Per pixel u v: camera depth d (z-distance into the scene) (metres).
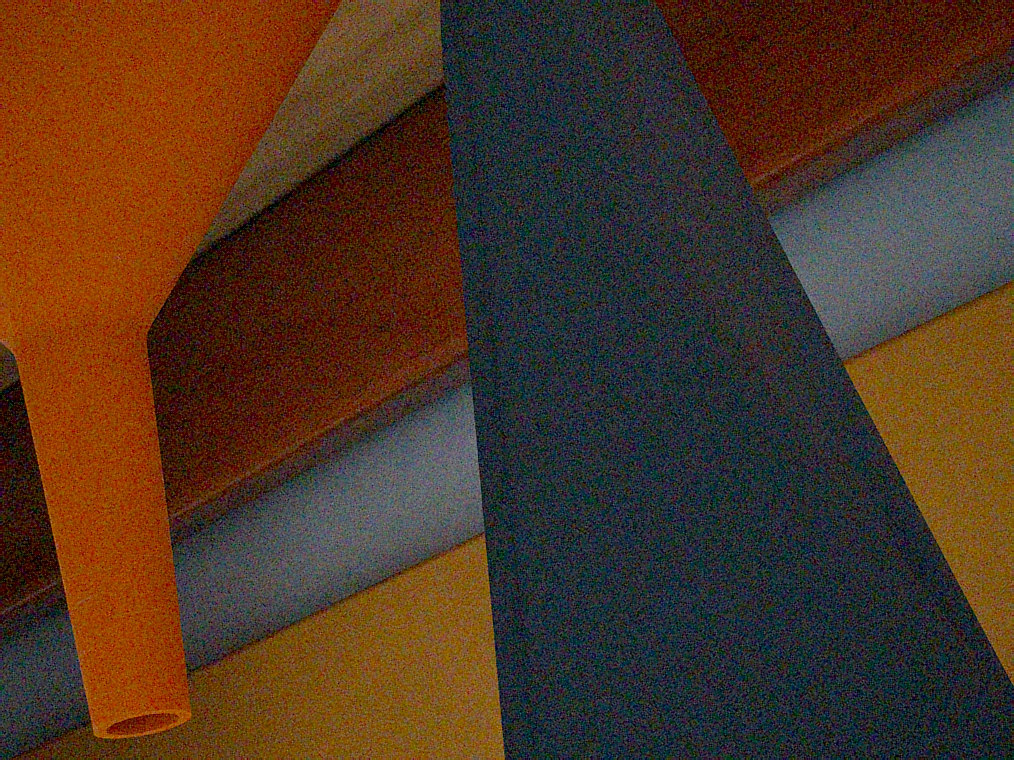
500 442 0.068
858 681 0.057
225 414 0.461
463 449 0.434
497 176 0.074
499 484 0.067
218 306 0.465
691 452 0.063
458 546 0.412
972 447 0.328
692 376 0.065
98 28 0.288
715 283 0.082
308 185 0.445
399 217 0.422
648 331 0.067
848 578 0.058
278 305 0.449
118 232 0.296
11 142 0.289
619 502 0.064
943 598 0.091
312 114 0.419
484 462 0.068
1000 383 0.325
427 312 0.415
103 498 0.288
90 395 0.292
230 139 0.309
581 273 0.069
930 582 0.091
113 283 0.297
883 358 0.341
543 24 0.077
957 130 0.350
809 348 0.091
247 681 0.459
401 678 0.422
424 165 0.417
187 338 0.473
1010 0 0.322
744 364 0.065
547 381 0.068
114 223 0.295
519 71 0.076
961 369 0.330
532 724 0.062
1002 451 0.324
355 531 0.458
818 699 0.057
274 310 0.450
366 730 0.429
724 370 0.065
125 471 0.290
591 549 0.063
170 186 0.300
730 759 0.057
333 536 0.463
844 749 0.056
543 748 0.060
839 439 0.091
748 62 0.358
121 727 0.289
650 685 0.060
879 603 0.058
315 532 0.468
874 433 0.092
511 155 0.074
